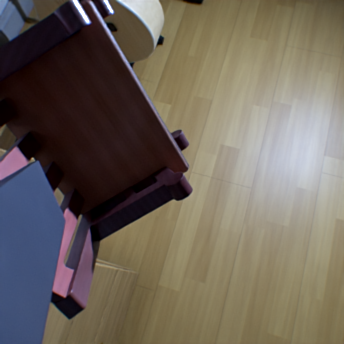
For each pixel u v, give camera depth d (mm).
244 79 1163
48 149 112
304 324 922
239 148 1087
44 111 107
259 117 1117
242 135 1100
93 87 106
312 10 1239
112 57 104
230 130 1107
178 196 109
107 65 104
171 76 1179
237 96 1144
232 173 1062
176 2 1276
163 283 970
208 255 989
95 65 104
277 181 1048
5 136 1135
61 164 115
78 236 111
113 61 104
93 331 532
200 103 1142
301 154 1072
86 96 107
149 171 120
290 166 1061
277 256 980
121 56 104
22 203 67
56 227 87
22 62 90
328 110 1115
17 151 98
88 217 119
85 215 122
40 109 107
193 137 1105
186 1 1276
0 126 96
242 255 985
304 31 1213
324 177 1046
